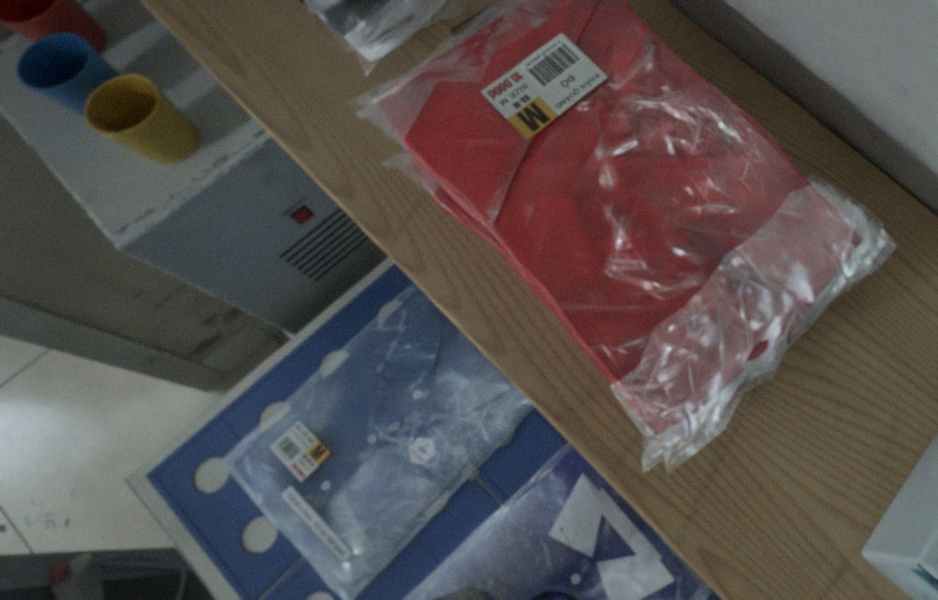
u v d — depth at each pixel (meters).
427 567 0.972
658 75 0.341
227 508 0.985
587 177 0.318
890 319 0.361
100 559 1.133
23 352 1.769
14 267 1.166
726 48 0.418
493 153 0.321
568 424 0.333
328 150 0.379
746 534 0.320
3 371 1.749
